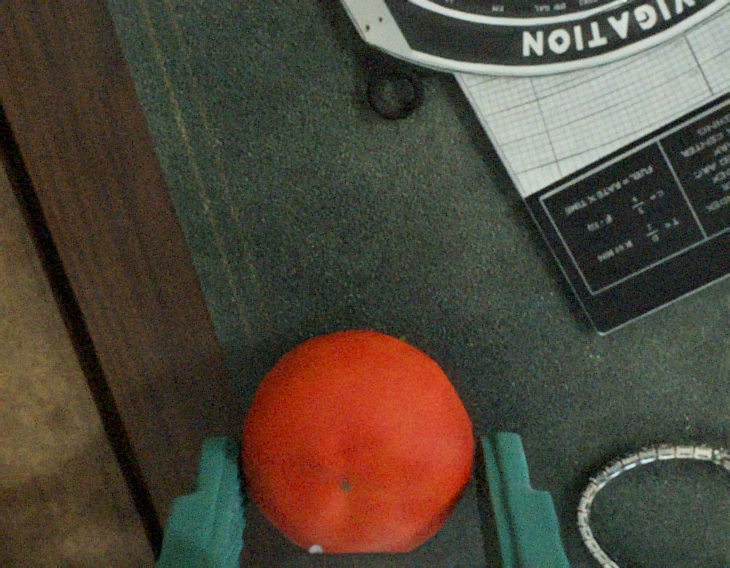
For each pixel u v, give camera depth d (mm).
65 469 313
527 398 292
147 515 324
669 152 260
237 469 261
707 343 281
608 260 272
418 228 276
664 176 262
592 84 256
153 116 271
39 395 305
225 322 291
